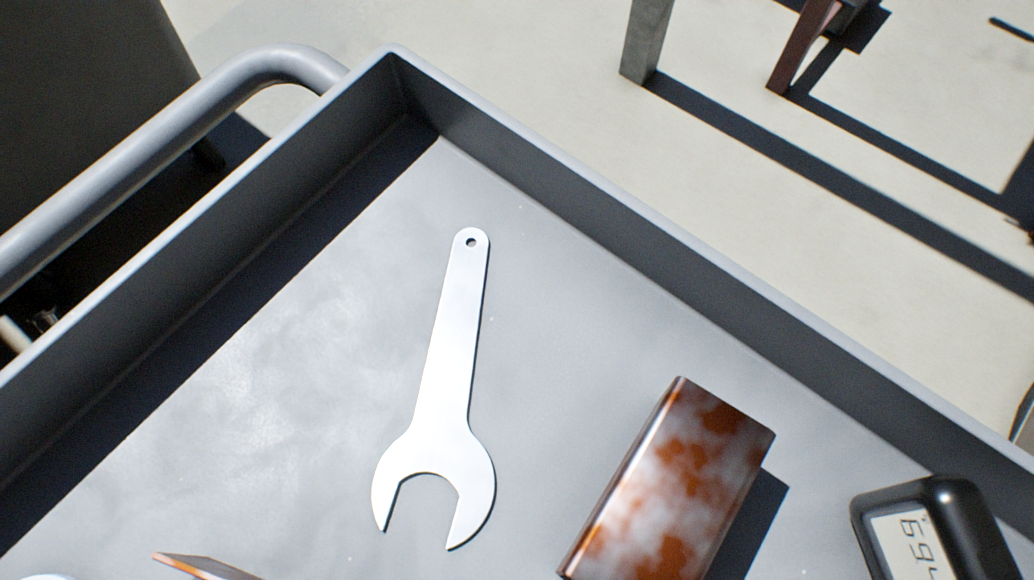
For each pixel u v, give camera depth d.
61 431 0.346
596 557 0.273
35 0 0.802
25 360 0.303
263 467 0.338
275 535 0.325
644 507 0.281
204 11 1.473
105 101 0.962
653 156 1.308
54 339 0.308
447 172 0.410
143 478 0.336
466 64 1.407
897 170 1.292
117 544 0.324
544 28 1.447
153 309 0.349
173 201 1.272
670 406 0.298
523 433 0.344
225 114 0.402
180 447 0.343
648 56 1.300
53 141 0.935
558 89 1.378
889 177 1.285
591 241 0.389
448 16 1.463
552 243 0.390
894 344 1.146
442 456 0.337
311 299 0.376
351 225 0.396
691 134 1.329
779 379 0.355
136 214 1.261
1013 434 1.090
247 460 0.340
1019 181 1.280
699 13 1.462
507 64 1.406
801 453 0.339
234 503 0.331
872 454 0.339
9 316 1.177
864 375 0.309
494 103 1.364
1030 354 1.137
